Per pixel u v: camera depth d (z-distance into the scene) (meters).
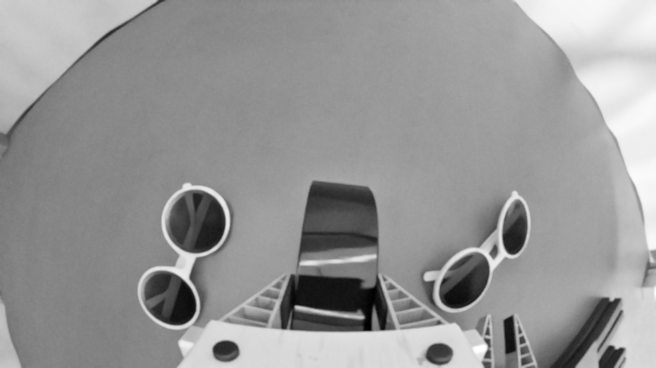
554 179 0.239
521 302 0.203
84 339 0.181
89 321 0.189
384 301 0.105
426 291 0.210
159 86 0.265
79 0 0.212
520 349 0.138
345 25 0.288
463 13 0.308
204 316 0.202
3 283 0.180
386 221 0.226
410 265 0.216
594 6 0.188
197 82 0.265
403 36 0.285
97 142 0.247
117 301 0.199
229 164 0.239
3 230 0.206
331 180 0.236
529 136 0.253
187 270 0.196
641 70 0.155
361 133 0.248
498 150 0.246
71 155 0.243
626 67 0.183
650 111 0.164
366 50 0.276
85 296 0.197
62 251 0.208
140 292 0.181
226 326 0.053
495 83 0.271
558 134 0.256
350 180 0.236
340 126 0.249
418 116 0.254
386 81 0.265
